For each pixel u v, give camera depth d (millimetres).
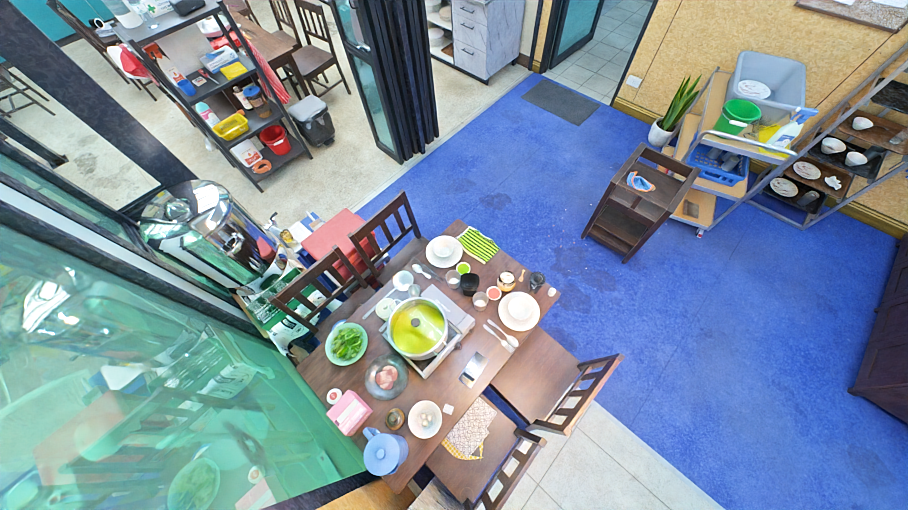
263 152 3099
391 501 1485
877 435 1900
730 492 1800
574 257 2562
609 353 2193
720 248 2547
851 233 2563
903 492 1766
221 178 3147
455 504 1568
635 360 2164
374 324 1590
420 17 2335
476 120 3401
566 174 2986
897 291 2160
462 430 1580
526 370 1739
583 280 2462
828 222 2621
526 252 2602
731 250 2534
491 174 3024
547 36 3385
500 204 2848
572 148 3145
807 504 1760
